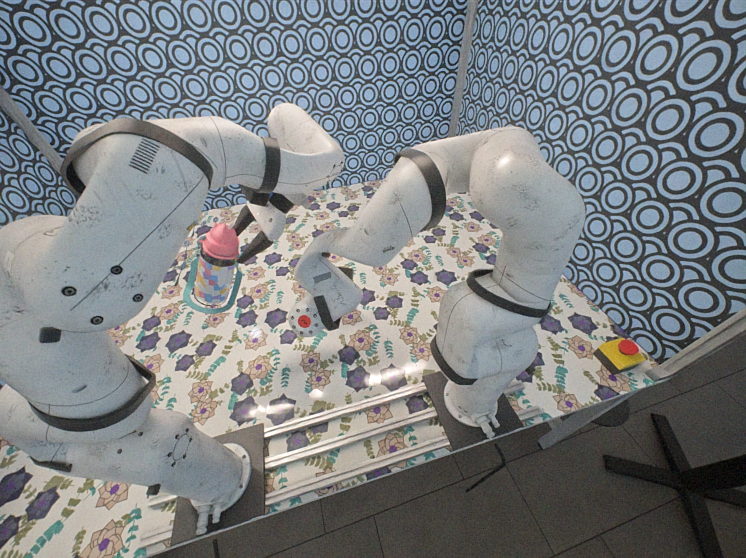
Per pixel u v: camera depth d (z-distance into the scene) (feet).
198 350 2.854
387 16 3.588
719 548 3.346
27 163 3.331
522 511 3.752
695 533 3.479
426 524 3.709
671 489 3.833
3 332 0.865
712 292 2.066
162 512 1.971
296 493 1.954
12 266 0.781
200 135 1.074
